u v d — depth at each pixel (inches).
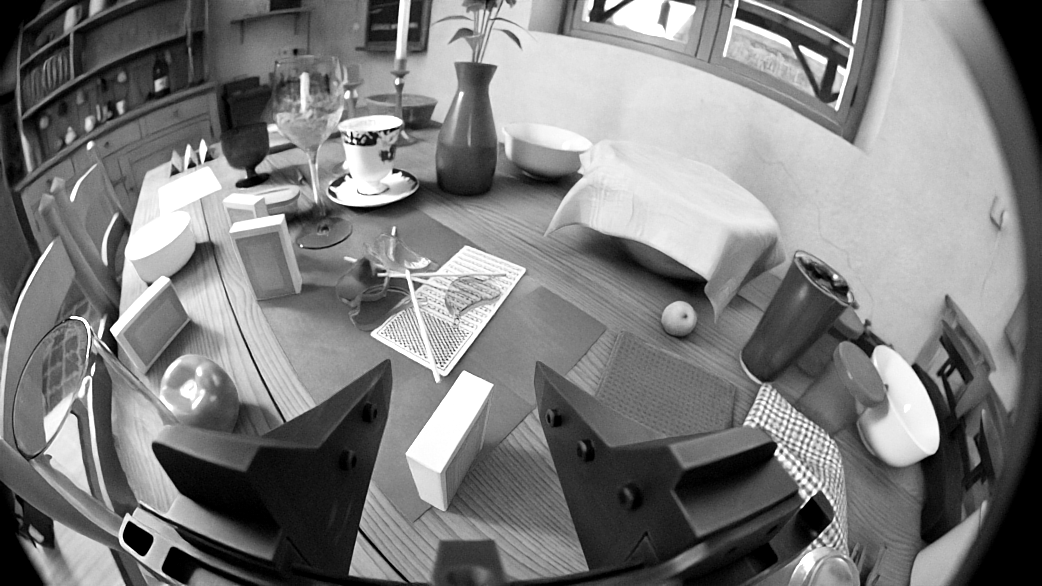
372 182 19.69
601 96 39.33
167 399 5.87
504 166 27.87
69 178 24.14
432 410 10.21
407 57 58.13
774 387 12.44
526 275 16.42
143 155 41.00
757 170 30.47
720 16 29.79
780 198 29.75
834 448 8.10
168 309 9.22
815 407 11.50
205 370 6.97
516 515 7.97
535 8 39.02
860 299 25.66
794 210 29.00
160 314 8.79
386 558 6.89
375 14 56.62
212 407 6.63
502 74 47.12
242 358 10.06
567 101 42.64
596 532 2.85
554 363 12.43
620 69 35.87
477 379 7.27
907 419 8.59
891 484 7.12
